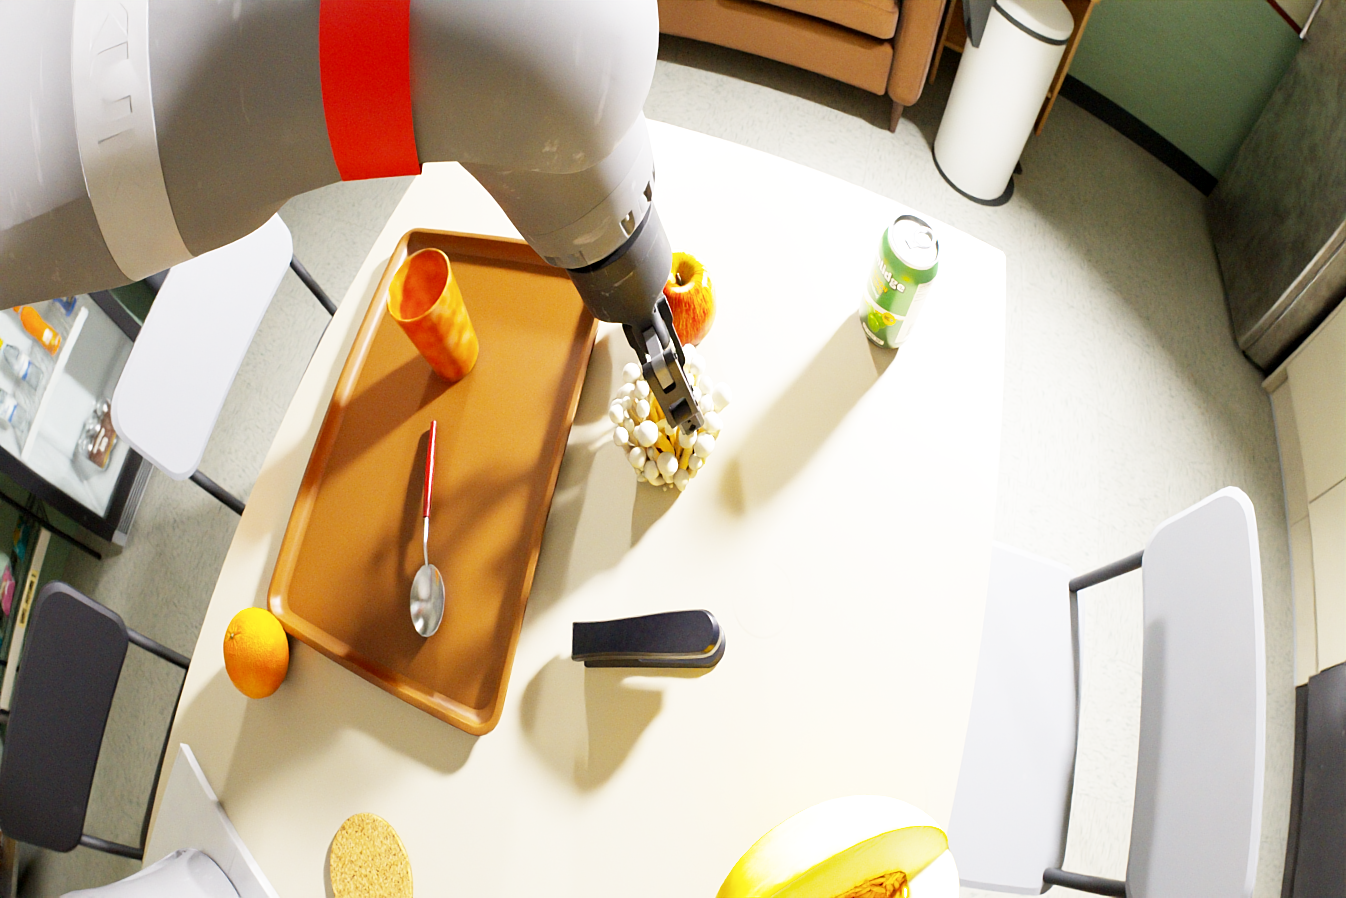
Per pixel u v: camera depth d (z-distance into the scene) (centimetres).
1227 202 147.4
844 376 54.8
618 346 56.7
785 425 53.0
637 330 37.9
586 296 36.2
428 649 45.7
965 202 162.7
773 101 180.0
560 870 39.6
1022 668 70.4
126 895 23.8
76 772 44.2
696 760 42.7
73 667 45.4
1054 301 148.6
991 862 61.1
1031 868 60.0
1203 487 124.4
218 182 14.4
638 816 41.2
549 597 47.8
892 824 30.5
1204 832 35.4
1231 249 144.7
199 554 125.9
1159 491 125.0
